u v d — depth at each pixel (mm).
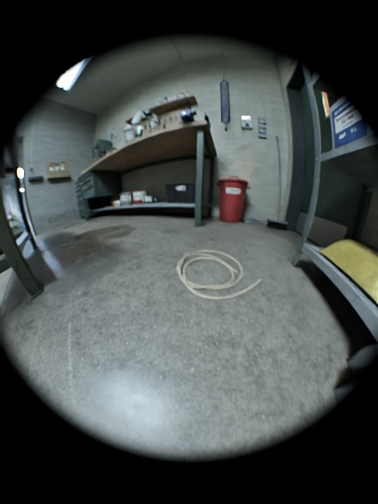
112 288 276
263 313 215
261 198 1200
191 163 1284
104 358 106
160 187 1578
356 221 184
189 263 417
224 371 112
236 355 137
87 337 129
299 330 145
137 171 1558
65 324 128
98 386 56
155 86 647
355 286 86
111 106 909
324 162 385
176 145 875
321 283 261
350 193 229
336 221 397
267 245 609
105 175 1302
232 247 567
